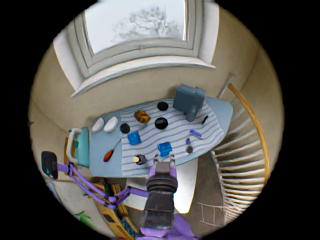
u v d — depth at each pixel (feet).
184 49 1.176
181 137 1.043
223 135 0.979
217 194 1.589
